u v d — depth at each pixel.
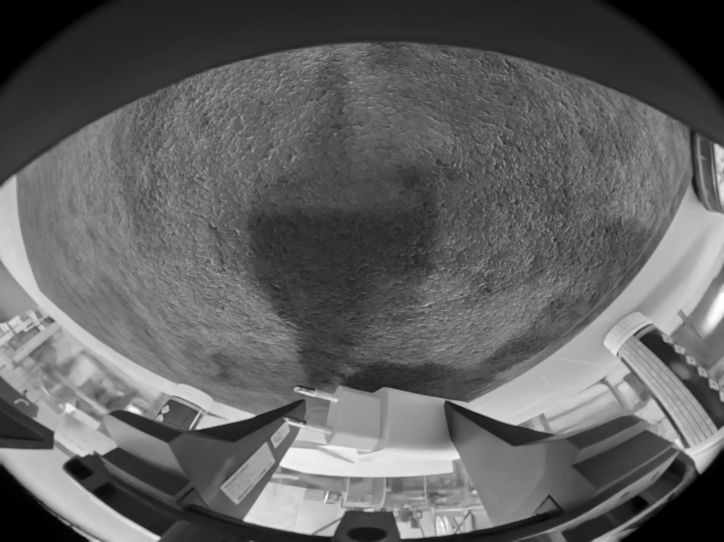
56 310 0.124
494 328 0.076
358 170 0.052
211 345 0.095
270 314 0.079
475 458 0.054
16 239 0.081
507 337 0.078
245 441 0.052
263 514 1.076
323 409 0.121
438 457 0.074
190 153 0.051
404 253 0.063
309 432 0.164
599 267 0.059
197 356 0.103
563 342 0.079
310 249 0.065
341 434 0.069
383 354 0.086
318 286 0.071
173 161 0.052
